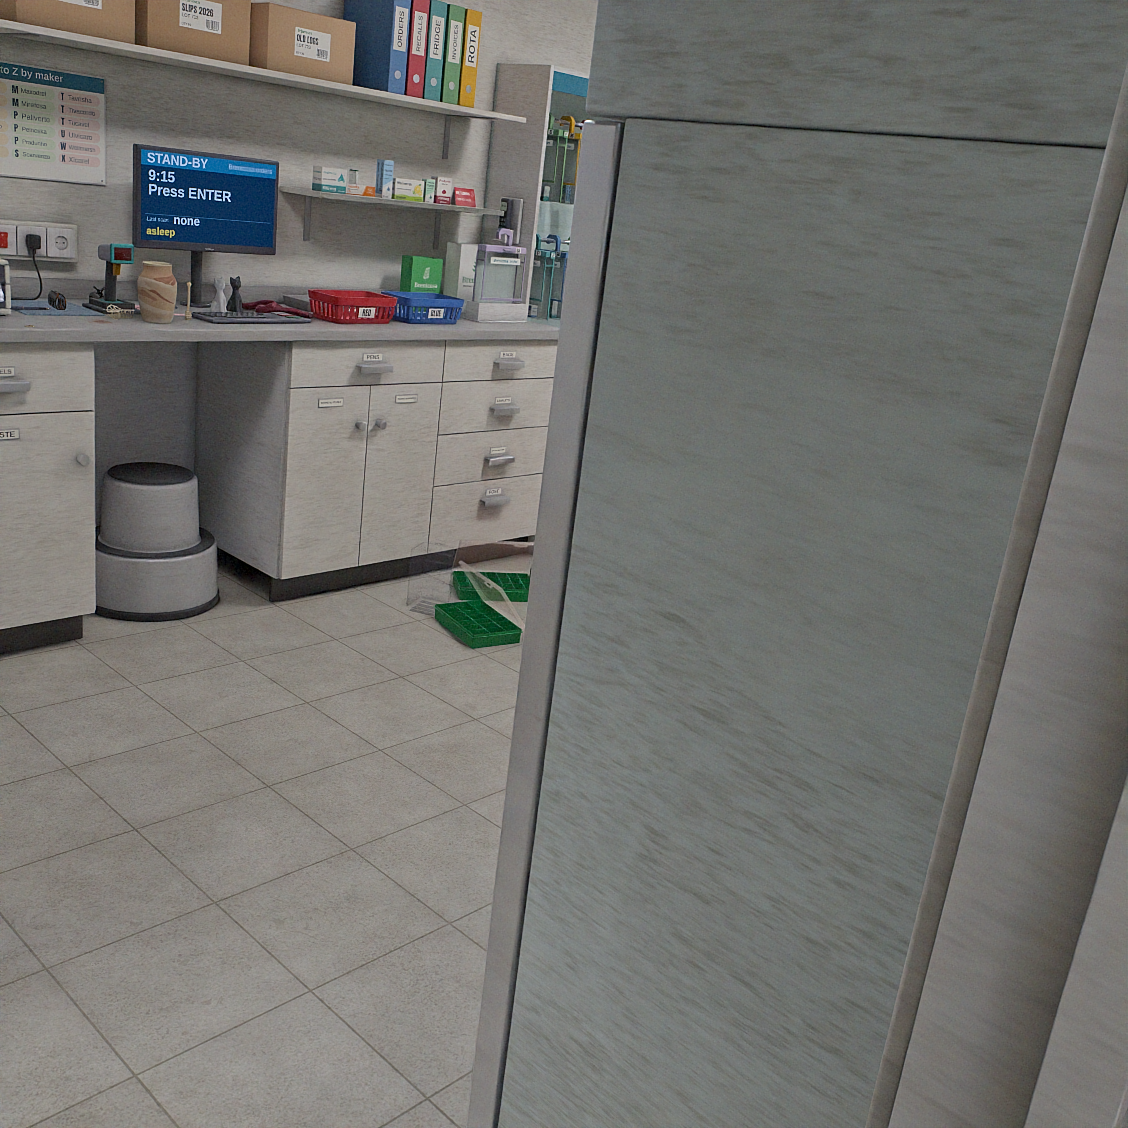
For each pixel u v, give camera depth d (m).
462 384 4.110
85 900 2.252
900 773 0.925
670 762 1.092
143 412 3.861
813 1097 1.031
